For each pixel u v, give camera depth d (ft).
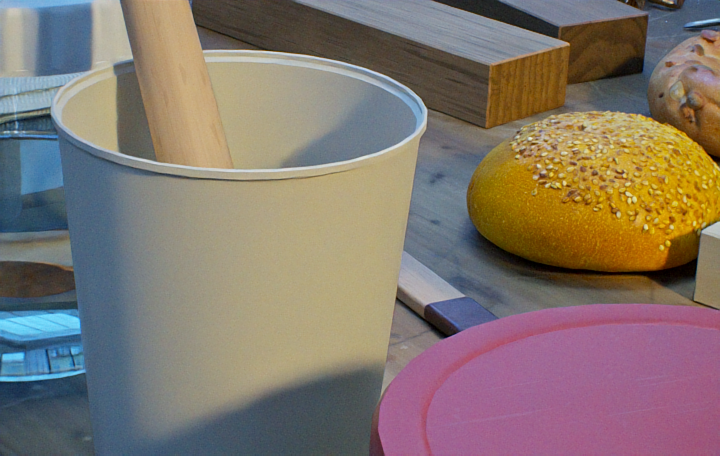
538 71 2.202
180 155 1.294
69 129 1.276
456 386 1.034
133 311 1.214
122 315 1.222
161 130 1.299
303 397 1.237
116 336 1.234
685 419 1.010
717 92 2.072
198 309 1.194
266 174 1.148
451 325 1.645
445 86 2.199
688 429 0.999
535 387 1.037
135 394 1.244
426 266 1.801
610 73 2.362
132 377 1.239
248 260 1.177
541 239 1.764
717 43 2.220
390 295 1.271
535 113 2.223
